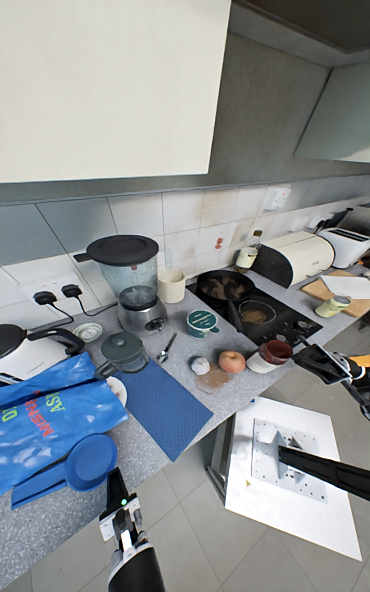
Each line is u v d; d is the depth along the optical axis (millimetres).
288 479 629
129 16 108
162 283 650
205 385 503
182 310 721
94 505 333
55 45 103
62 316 662
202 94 152
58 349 481
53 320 656
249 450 698
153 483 911
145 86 132
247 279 839
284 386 1298
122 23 108
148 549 219
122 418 419
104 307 720
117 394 468
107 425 407
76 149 140
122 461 379
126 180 431
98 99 126
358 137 489
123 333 444
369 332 1705
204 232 697
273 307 745
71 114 125
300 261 809
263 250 843
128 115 140
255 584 711
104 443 396
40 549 295
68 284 533
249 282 827
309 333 648
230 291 809
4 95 107
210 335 633
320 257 874
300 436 729
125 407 455
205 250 787
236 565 742
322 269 939
